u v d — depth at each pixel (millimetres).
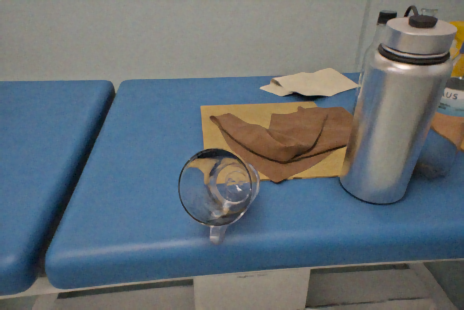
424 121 449
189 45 1045
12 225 482
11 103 804
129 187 550
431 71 412
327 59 1113
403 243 484
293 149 591
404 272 1051
